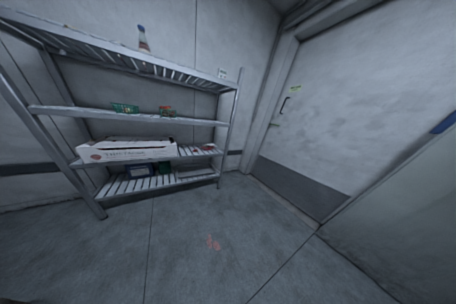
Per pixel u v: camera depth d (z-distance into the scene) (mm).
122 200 963
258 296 525
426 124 526
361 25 659
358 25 669
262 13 853
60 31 359
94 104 691
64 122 672
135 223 786
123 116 544
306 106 955
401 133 584
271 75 1095
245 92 1141
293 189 1133
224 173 1641
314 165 949
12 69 513
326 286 587
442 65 483
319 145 903
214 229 811
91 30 554
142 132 894
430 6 492
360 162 719
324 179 897
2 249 577
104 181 855
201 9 692
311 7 720
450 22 462
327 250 763
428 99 516
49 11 484
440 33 480
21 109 398
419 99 534
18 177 702
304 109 971
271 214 1007
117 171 961
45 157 712
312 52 879
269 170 1380
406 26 543
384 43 600
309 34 849
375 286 610
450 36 465
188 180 988
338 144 802
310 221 982
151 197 1034
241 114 1264
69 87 613
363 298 560
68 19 513
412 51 537
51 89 590
